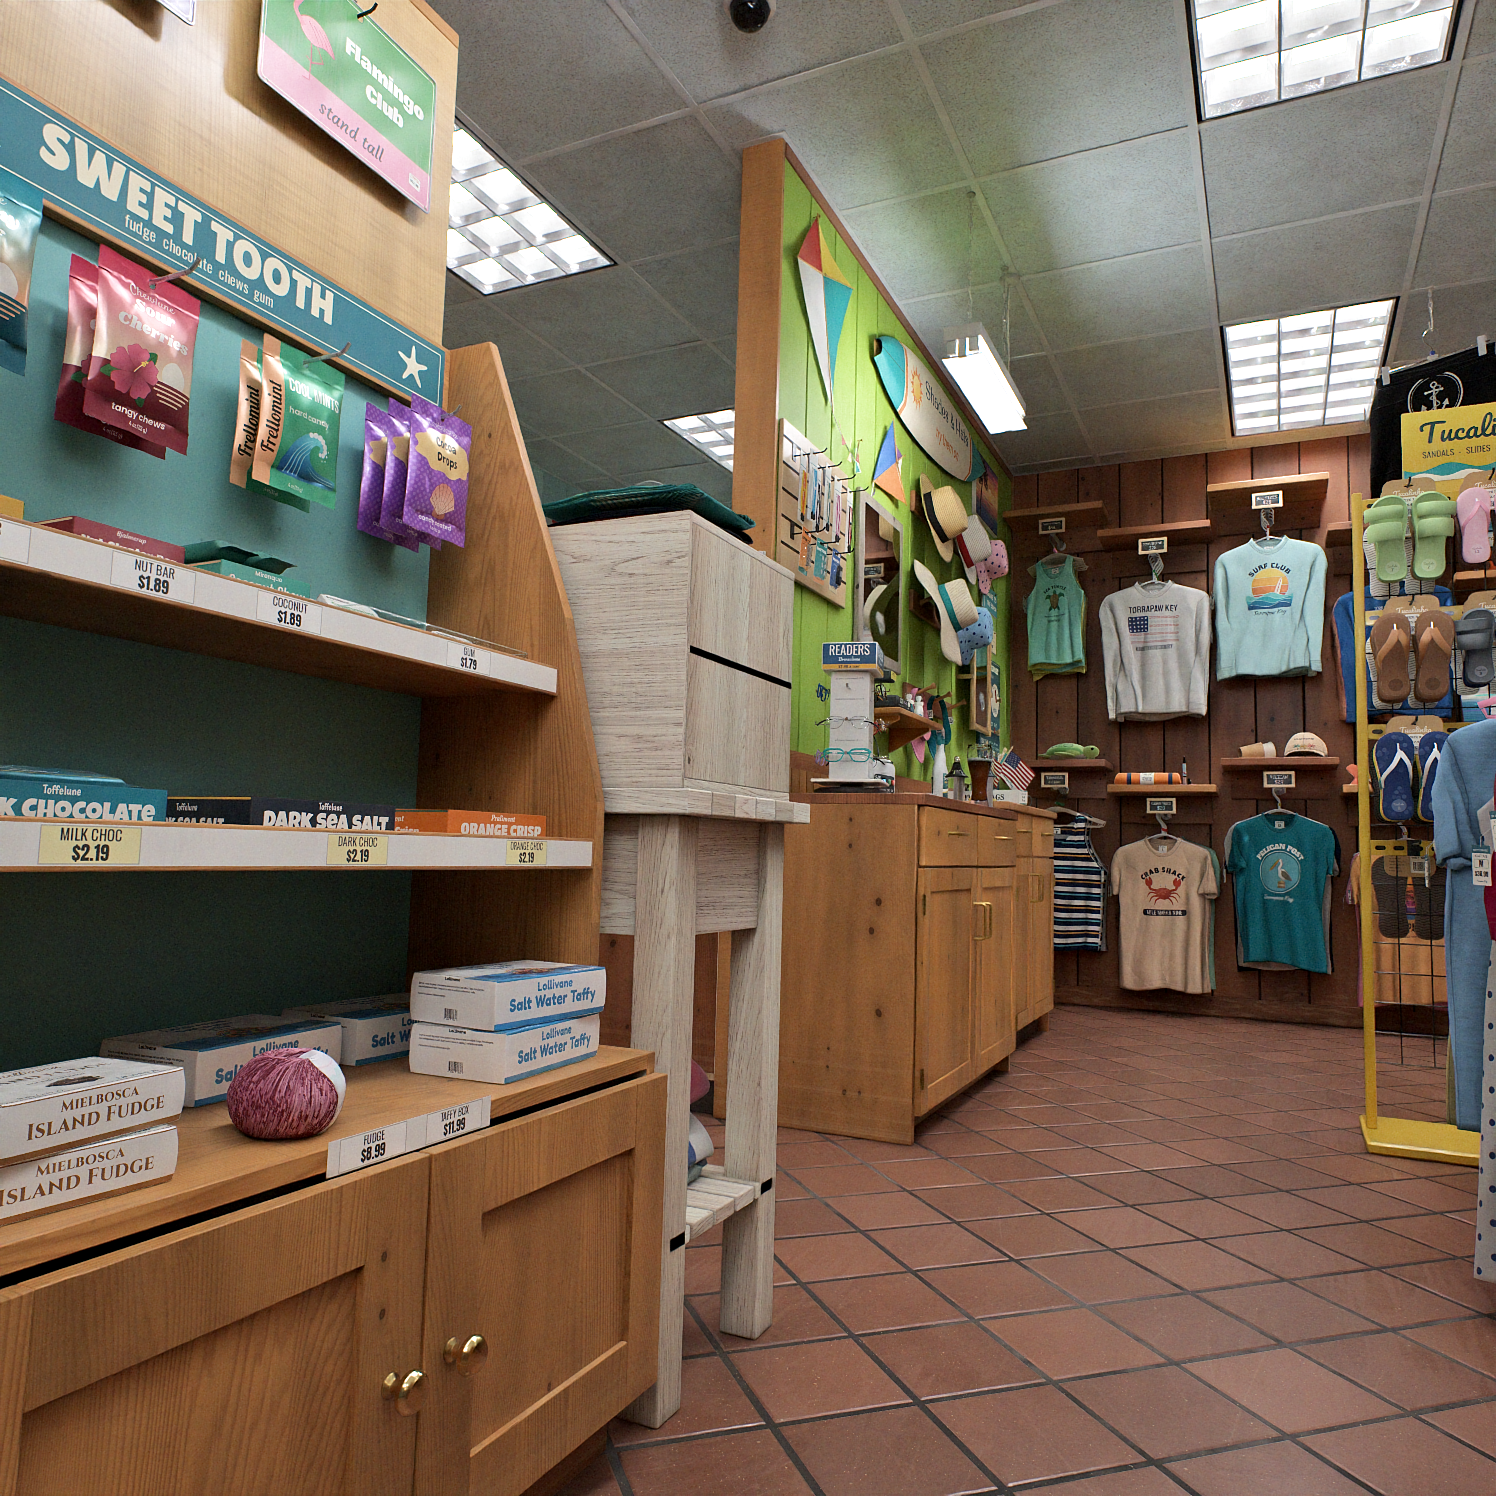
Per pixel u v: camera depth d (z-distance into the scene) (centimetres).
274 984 128.6
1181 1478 126.2
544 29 271.1
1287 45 269.7
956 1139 274.2
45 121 104.1
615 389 483.3
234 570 101.1
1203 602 508.5
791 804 165.2
